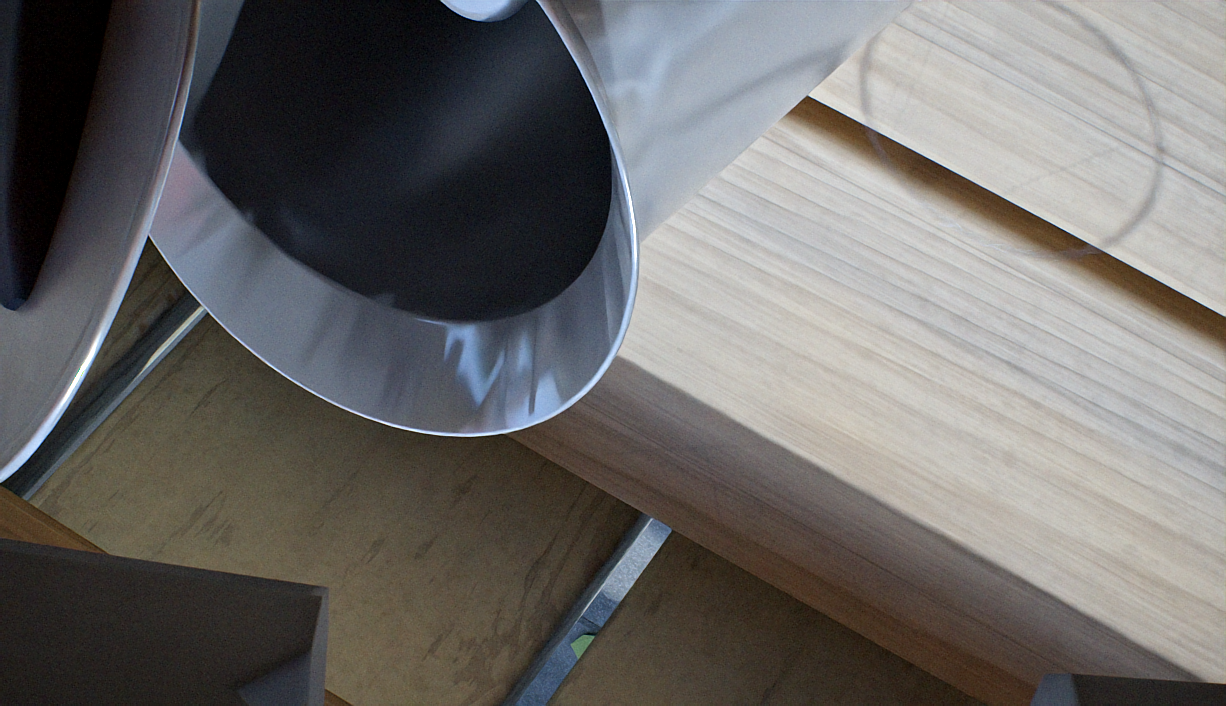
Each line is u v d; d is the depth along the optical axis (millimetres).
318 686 63
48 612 58
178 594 60
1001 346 428
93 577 60
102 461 551
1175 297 408
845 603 498
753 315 456
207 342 580
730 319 460
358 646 531
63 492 543
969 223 414
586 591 557
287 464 560
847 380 455
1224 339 404
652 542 1985
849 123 422
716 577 561
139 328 580
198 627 58
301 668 58
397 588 543
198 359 576
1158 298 407
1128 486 434
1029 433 439
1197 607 445
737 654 547
